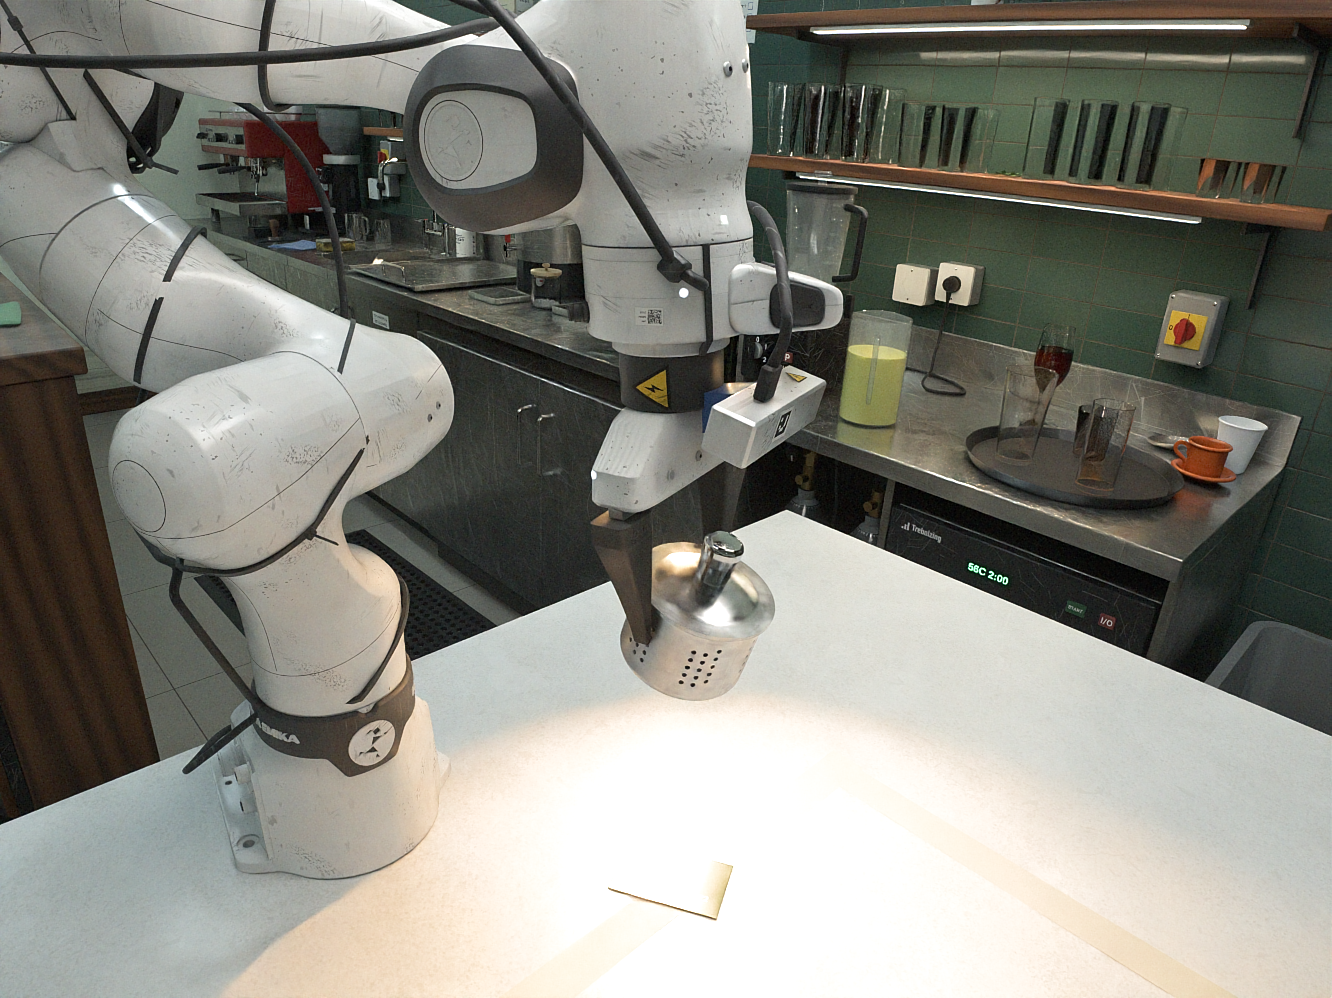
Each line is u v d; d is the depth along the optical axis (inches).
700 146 15.37
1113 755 32.59
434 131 16.44
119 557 112.74
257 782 24.67
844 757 31.88
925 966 23.77
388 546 119.92
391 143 139.89
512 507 97.35
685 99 15.01
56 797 59.66
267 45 19.07
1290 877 27.11
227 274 22.36
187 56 15.49
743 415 16.09
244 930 23.63
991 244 74.80
